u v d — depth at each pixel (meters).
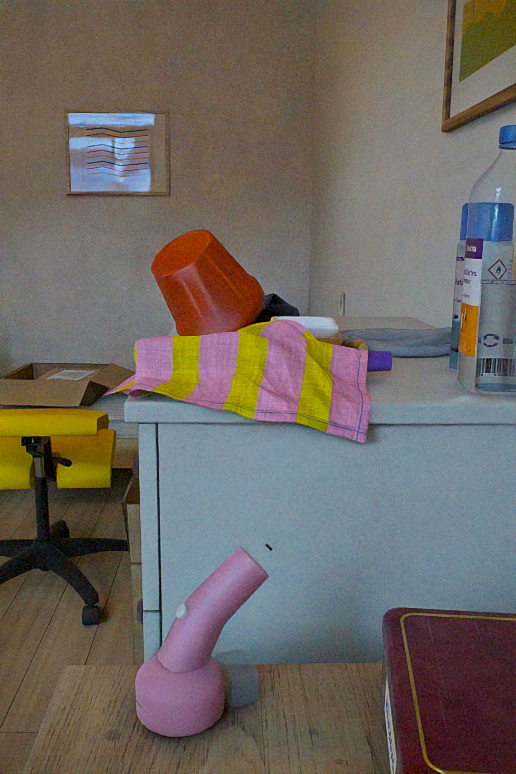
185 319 0.983
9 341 3.593
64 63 3.322
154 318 3.597
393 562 0.741
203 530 0.725
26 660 1.869
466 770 0.397
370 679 0.594
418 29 1.486
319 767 0.493
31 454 2.147
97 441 2.394
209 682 0.521
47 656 1.889
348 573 0.741
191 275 0.939
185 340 0.756
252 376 0.727
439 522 0.733
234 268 0.977
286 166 3.463
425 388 0.766
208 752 0.506
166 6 3.286
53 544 2.248
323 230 3.047
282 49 3.347
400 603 0.751
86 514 2.862
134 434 2.816
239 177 3.466
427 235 1.420
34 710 1.670
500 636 0.535
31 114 3.365
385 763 0.497
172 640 0.524
